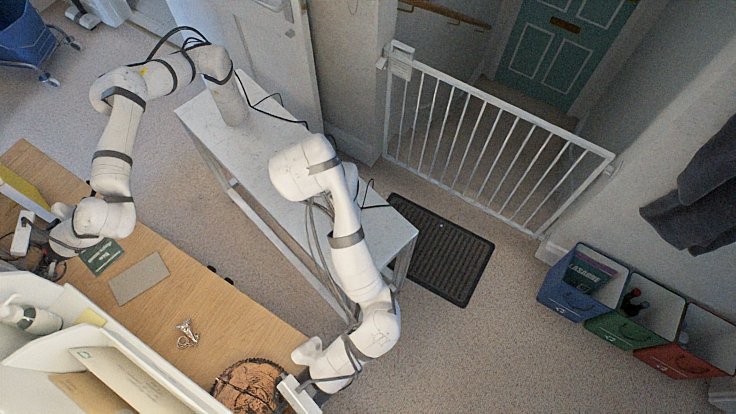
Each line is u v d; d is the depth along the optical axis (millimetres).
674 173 1277
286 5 1437
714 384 1805
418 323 1953
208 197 2235
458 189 2264
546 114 4196
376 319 735
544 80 4034
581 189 1617
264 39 1739
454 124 3653
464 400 1809
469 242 2121
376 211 1397
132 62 2659
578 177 2720
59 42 2740
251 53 1899
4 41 2275
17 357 583
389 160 2265
